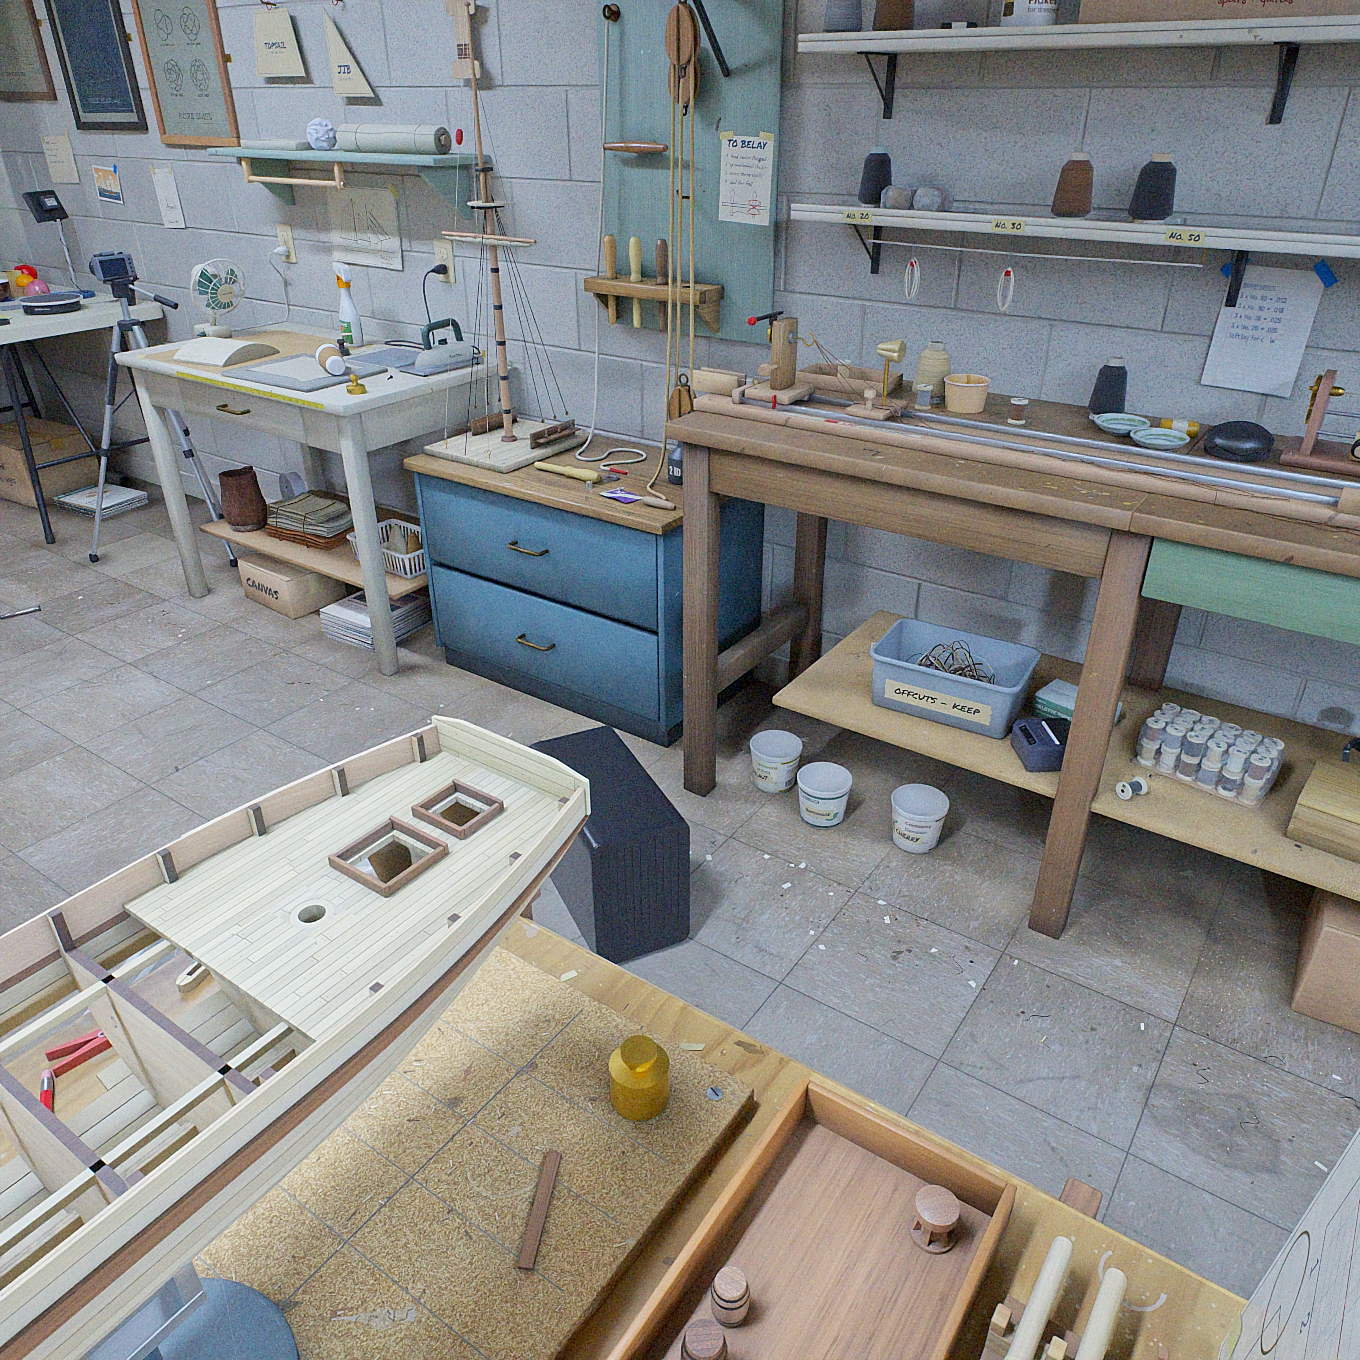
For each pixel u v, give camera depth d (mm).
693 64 2057
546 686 2735
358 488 2620
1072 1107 1657
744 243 2331
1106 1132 1617
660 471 2548
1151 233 1754
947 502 1753
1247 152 1768
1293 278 1799
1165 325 1946
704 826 2293
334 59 2807
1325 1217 466
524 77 2523
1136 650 2159
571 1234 616
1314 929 1822
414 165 2834
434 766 628
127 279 3262
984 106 1971
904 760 2519
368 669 2922
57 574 3504
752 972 1912
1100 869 2164
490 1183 645
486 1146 668
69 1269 351
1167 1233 1474
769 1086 730
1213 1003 1845
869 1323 584
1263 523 1513
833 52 1963
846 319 2302
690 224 2199
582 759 1996
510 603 2652
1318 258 1771
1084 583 2235
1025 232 1866
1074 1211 648
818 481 1879
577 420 2870
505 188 2690
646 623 2404
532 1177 649
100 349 4156
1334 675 2024
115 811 2345
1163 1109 1653
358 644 3030
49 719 2691
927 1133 696
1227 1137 1609
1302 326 1819
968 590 2399
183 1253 396
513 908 521
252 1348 547
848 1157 675
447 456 2623
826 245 2259
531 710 2726
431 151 2632
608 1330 586
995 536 1728
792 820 2312
